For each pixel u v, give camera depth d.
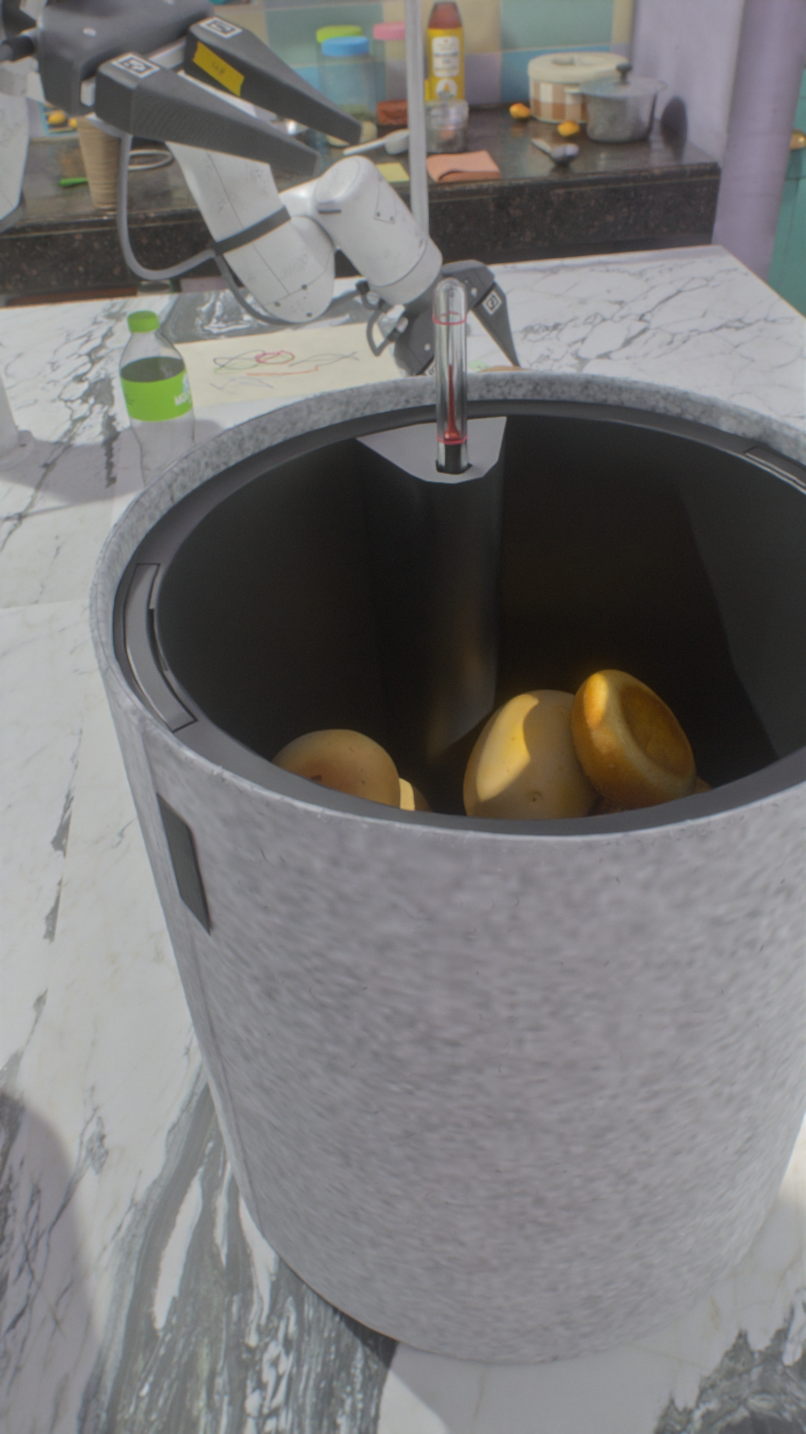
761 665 0.505
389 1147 0.401
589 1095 0.367
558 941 0.316
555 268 1.667
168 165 2.044
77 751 0.857
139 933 0.716
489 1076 0.359
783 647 0.486
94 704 0.901
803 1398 0.497
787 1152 0.503
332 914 0.328
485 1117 0.375
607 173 1.899
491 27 2.219
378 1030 0.356
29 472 1.221
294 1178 0.463
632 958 0.324
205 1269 0.551
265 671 0.527
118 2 0.595
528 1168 0.394
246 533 0.485
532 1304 0.467
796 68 1.821
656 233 1.964
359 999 0.349
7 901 0.742
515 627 0.590
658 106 2.168
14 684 0.926
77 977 0.691
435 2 2.177
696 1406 0.496
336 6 2.158
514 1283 0.454
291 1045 0.388
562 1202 0.411
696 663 0.546
